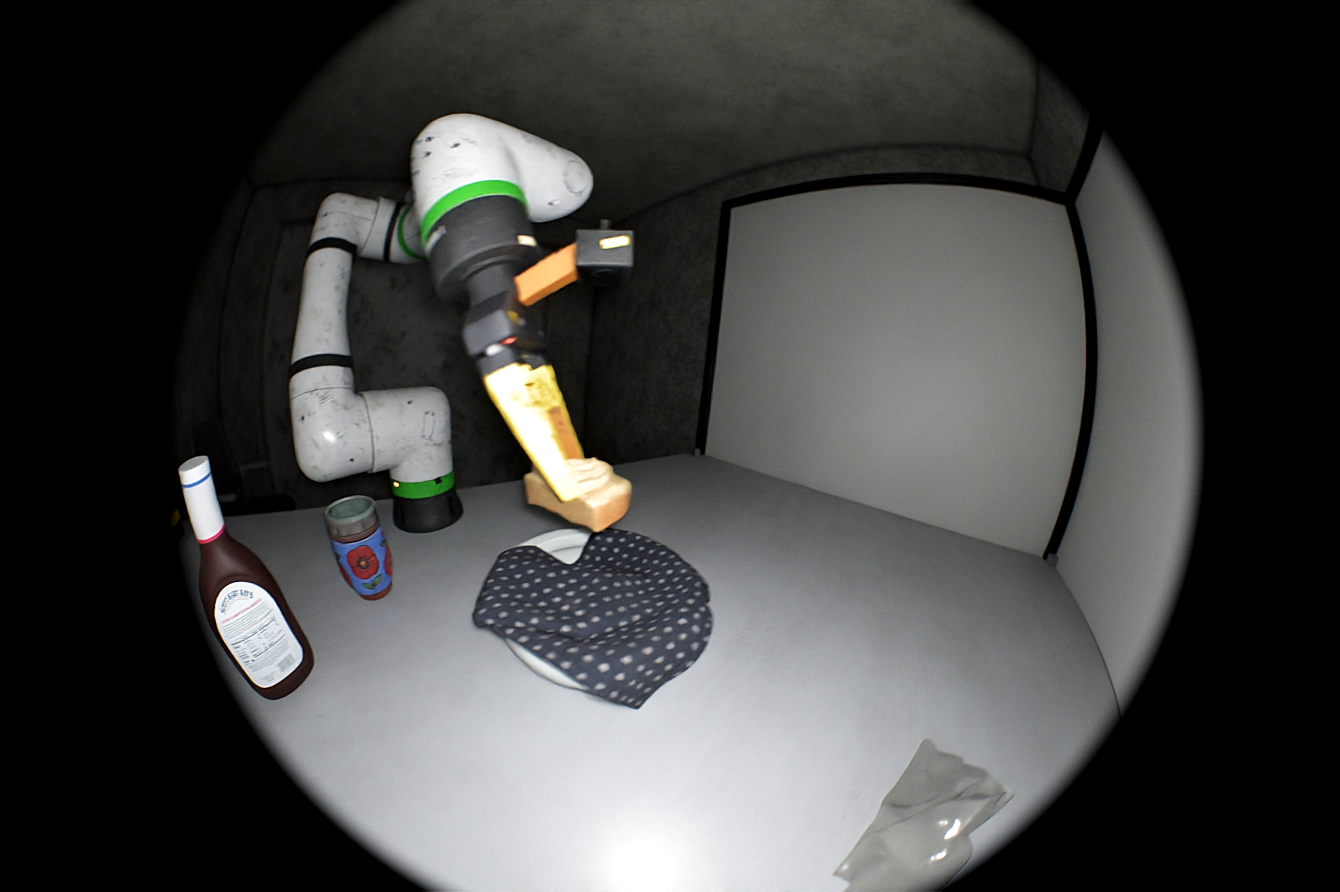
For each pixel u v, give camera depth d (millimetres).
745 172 1302
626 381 2112
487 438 2056
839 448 842
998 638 228
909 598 373
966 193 441
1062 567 300
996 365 504
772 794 123
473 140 134
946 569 439
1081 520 275
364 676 125
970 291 522
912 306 648
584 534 368
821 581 439
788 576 454
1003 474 506
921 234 581
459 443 1891
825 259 802
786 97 686
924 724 154
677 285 1719
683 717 207
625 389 2126
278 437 768
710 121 921
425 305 1484
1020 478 468
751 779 141
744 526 627
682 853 72
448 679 180
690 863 63
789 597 400
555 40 385
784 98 695
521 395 181
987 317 501
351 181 659
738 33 395
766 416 1007
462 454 1922
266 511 468
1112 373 191
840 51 365
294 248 557
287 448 836
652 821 100
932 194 518
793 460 950
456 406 1827
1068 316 312
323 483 1086
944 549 518
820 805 103
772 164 1186
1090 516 241
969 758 86
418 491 395
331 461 235
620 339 2135
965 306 541
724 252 1043
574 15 282
